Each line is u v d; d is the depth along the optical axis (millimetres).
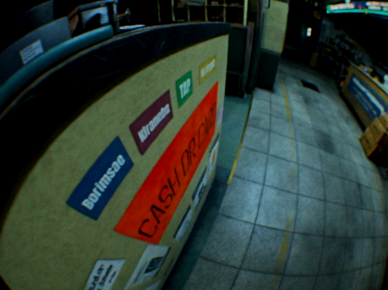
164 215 279
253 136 1292
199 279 570
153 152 185
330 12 1645
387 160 802
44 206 53
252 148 1198
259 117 1481
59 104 55
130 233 168
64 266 58
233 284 535
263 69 1746
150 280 295
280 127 1375
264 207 853
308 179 955
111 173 120
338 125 1430
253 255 648
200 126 344
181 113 231
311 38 3979
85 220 93
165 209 276
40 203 50
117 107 109
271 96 1809
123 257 157
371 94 1069
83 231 89
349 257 409
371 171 864
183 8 1261
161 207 254
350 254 422
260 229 756
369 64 2096
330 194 829
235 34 1208
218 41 288
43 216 51
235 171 1056
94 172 100
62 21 123
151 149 179
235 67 1494
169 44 133
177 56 166
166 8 226
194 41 178
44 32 100
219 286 533
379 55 1375
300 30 4530
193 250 696
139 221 187
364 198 694
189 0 187
